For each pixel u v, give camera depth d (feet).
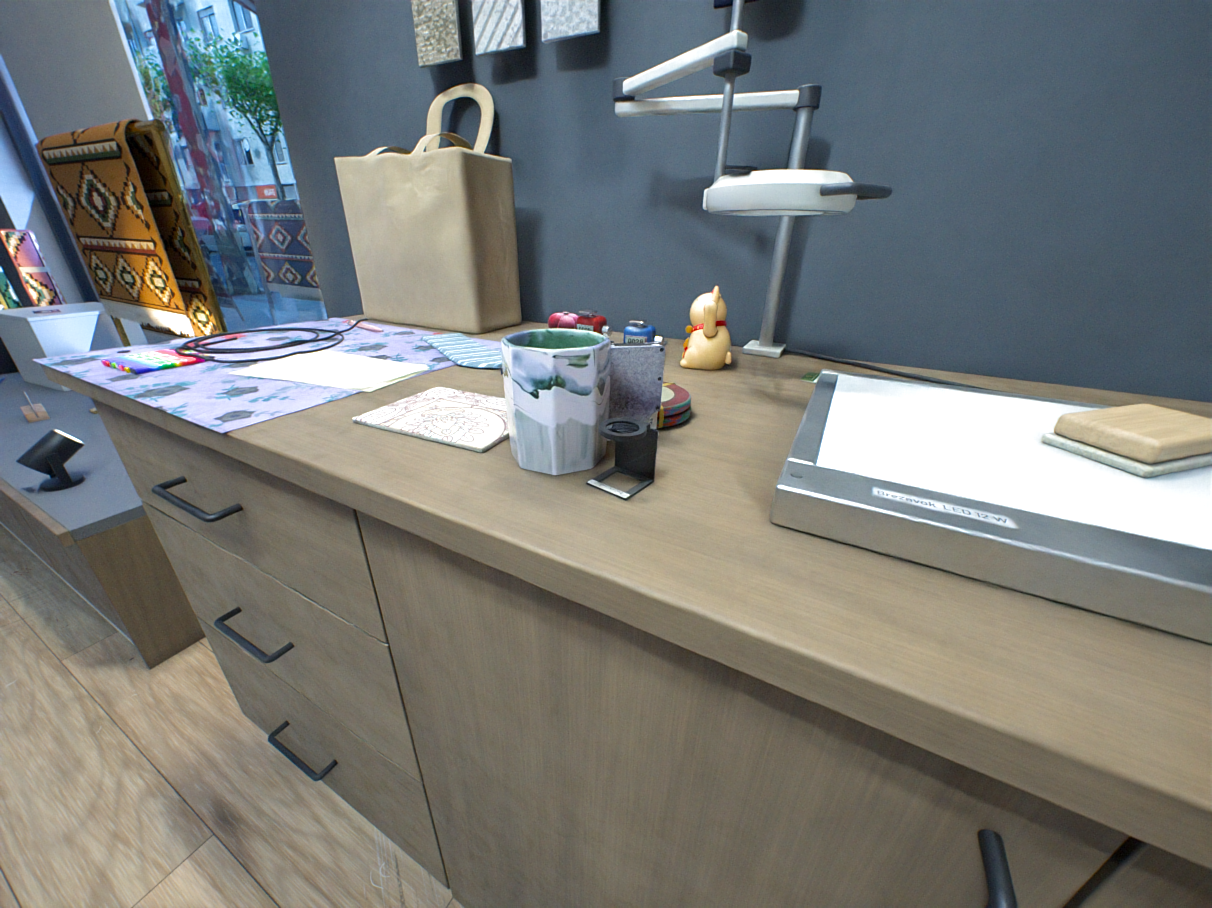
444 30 2.809
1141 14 1.674
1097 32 1.736
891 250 2.275
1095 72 1.773
